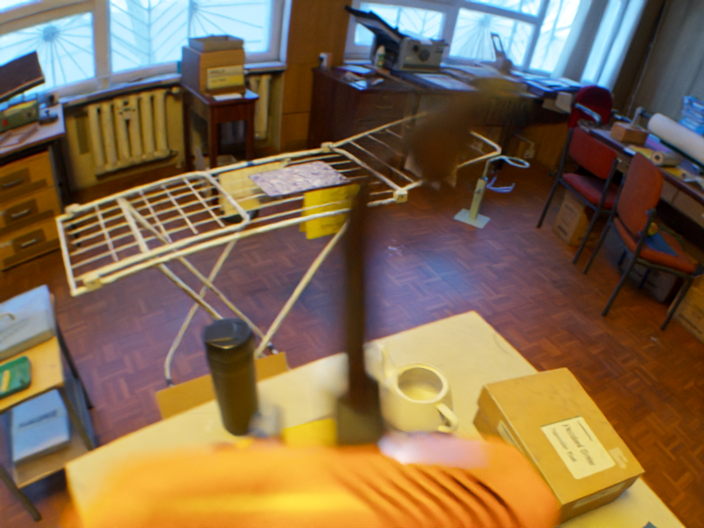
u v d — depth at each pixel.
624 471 0.777
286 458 0.084
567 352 2.354
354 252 0.065
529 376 0.859
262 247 2.376
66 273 1.999
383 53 2.728
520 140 3.861
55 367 1.051
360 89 2.462
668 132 2.400
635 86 4.612
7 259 1.832
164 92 2.322
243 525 0.078
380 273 2.418
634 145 2.645
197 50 1.913
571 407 0.836
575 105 3.316
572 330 2.480
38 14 1.382
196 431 0.764
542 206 3.427
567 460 0.763
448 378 0.956
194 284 2.105
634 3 3.490
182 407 1.296
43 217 1.834
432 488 0.082
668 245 2.469
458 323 1.066
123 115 2.229
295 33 2.479
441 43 2.744
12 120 1.535
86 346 1.756
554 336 2.409
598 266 3.014
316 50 2.676
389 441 0.088
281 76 2.730
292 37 2.494
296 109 2.996
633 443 2.082
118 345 1.795
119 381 1.693
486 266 2.673
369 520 0.079
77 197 2.451
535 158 4.082
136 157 2.537
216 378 0.666
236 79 2.059
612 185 2.877
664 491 1.958
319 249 2.452
